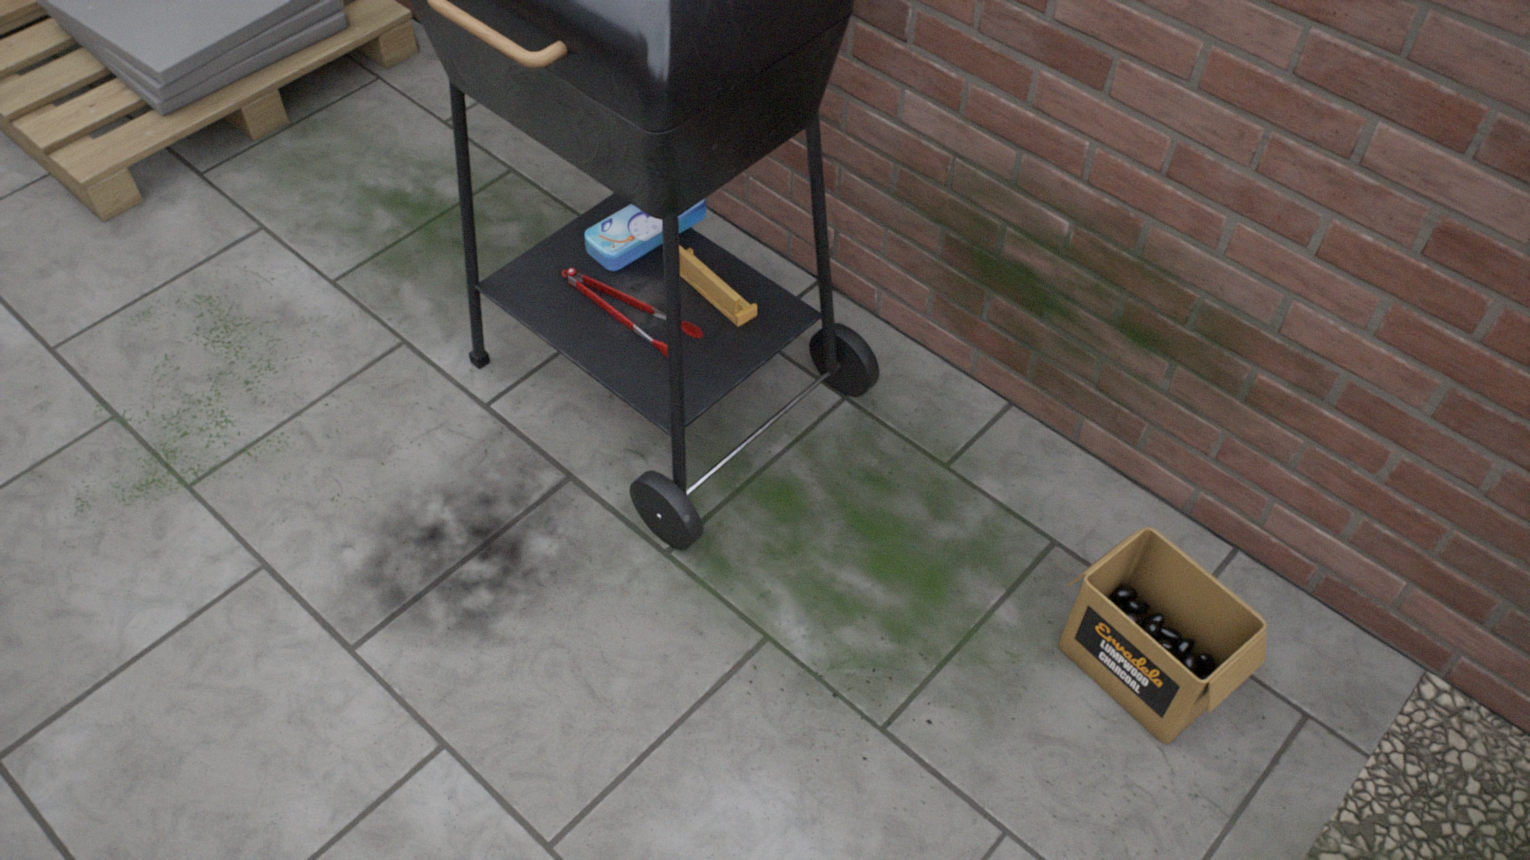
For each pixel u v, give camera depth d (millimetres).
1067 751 1887
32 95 2644
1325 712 1932
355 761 1860
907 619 2021
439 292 2459
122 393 2290
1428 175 1510
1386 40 1451
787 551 2097
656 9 1457
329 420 2257
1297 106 1574
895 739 1897
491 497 2158
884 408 2294
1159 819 1824
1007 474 2205
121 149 2541
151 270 2484
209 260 2507
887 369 2352
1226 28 1581
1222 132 1670
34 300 2430
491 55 1678
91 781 1836
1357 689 1957
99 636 1983
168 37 2601
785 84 1665
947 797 1839
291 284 2467
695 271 2148
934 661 1976
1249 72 1593
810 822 1813
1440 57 1421
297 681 1939
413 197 2627
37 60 2744
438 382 2316
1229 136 1667
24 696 1918
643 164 1584
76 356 2344
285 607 2019
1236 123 1648
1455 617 1879
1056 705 1933
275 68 2714
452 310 2429
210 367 2331
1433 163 1497
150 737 1879
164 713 1903
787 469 2206
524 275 2198
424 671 1953
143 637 1982
